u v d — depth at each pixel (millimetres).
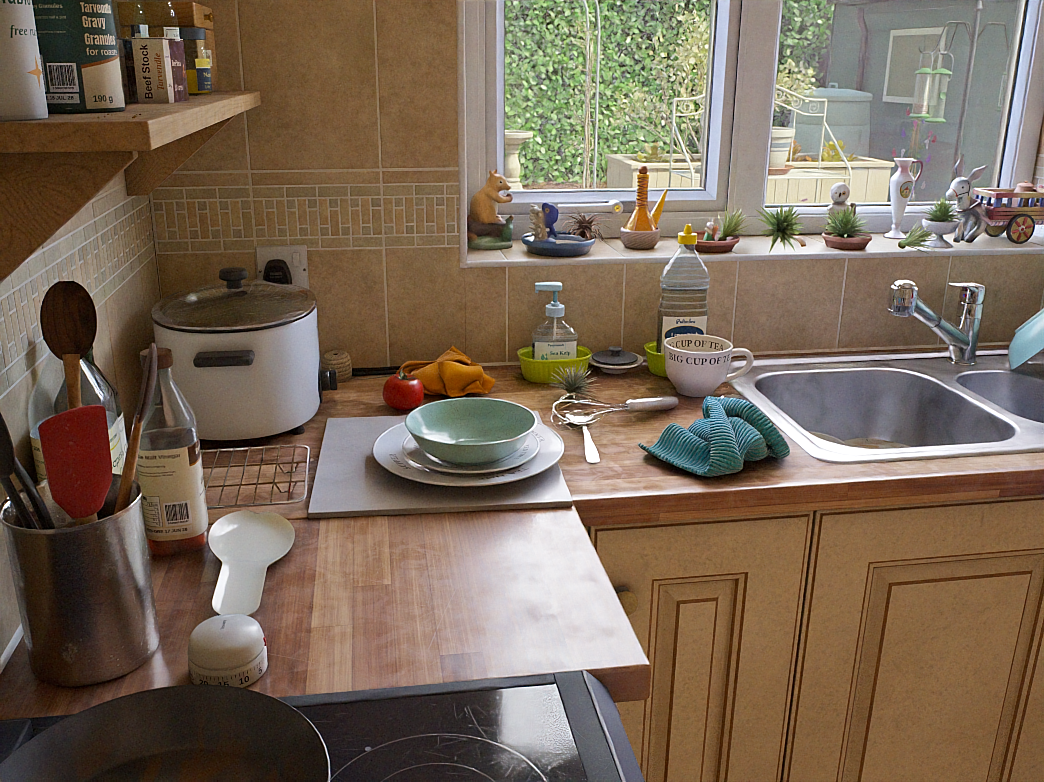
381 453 1291
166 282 1627
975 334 1775
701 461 1327
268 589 1010
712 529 1301
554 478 1264
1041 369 1771
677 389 1618
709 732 1424
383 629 940
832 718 1444
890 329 1870
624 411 1533
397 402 1510
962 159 1884
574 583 1026
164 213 1591
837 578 1360
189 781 724
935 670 1446
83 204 790
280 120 1571
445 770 745
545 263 1716
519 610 974
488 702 825
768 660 1389
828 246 1853
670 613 1343
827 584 1361
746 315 1813
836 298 1830
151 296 1565
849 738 1477
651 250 1808
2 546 900
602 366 1694
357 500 1197
